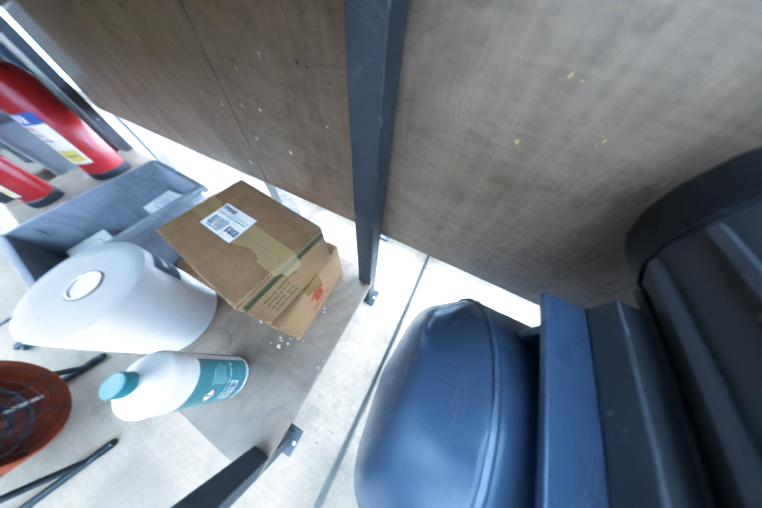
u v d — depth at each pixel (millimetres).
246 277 265
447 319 240
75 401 435
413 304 701
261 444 335
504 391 147
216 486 222
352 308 513
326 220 904
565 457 101
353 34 136
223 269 268
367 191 266
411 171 281
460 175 250
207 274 261
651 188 161
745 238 82
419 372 187
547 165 192
